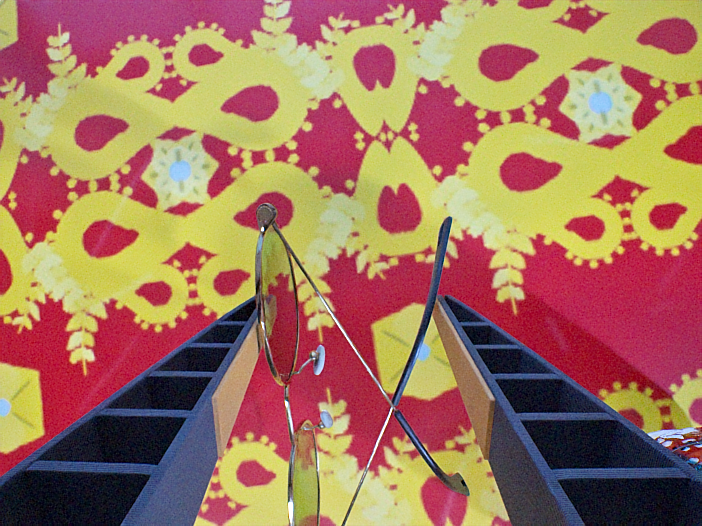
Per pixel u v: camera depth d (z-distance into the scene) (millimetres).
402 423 140
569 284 196
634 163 199
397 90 210
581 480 66
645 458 74
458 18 211
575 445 82
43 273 213
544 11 209
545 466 68
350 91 211
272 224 131
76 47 223
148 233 211
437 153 206
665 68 202
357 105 210
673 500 67
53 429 205
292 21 217
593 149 201
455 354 119
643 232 196
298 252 205
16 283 213
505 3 210
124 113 218
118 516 70
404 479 193
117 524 71
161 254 210
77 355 208
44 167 218
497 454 87
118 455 85
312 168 209
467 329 126
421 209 204
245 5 219
